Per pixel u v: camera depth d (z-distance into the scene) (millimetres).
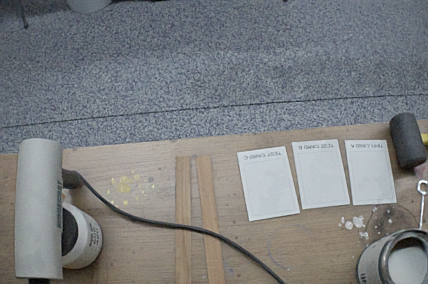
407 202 641
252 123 1712
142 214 638
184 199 645
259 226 629
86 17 1995
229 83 1801
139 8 2013
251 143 692
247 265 602
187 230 623
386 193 647
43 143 489
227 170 670
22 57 1890
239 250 612
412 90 1794
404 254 525
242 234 623
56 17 2005
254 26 1951
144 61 1858
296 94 1776
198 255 609
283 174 664
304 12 1999
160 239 620
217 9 2003
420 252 525
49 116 1734
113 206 623
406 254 525
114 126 1709
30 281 430
